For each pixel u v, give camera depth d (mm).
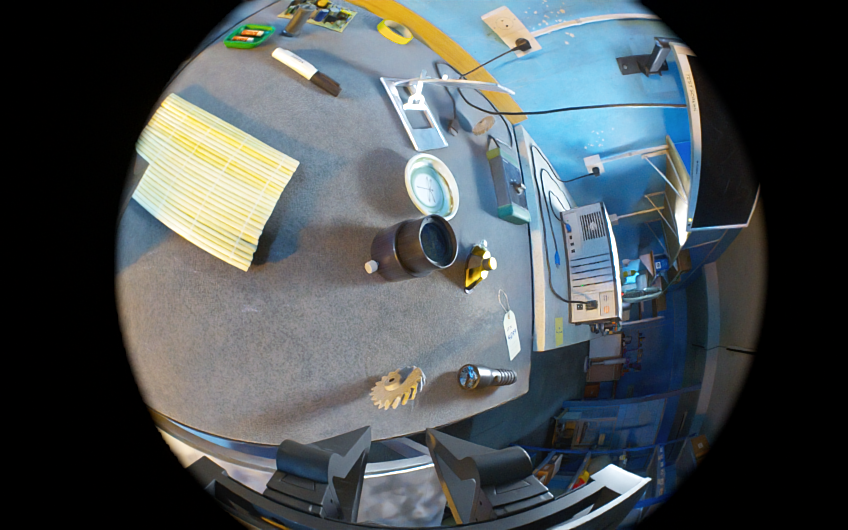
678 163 500
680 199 611
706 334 1603
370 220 265
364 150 270
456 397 315
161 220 82
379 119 293
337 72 243
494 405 378
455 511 62
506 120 664
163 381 58
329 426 181
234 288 147
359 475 77
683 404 2242
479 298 388
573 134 714
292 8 138
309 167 215
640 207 1066
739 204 155
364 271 250
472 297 375
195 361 100
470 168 437
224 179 137
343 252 235
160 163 69
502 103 619
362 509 225
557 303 621
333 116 239
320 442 74
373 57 296
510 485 51
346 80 254
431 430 115
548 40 372
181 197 100
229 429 102
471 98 518
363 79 277
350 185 251
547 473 1162
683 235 676
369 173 272
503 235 481
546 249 597
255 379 143
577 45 353
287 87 188
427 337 297
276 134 184
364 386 223
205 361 109
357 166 260
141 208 57
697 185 236
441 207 340
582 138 720
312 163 217
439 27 386
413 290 294
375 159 281
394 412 240
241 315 148
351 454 74
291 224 197
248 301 156
